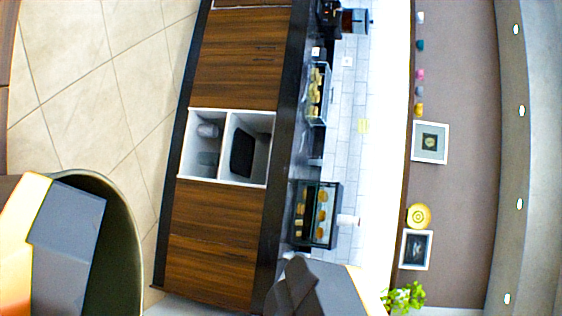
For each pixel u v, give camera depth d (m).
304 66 2.620
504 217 2.475
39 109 1.574
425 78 2.994
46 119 1.627
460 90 2.904
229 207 2.559
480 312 2.558
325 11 2.893
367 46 3.162
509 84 2.574
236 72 2.721
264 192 2.518
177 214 2.645
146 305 2.571
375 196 2.940
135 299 0.315
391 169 2.944
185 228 2.612
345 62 3.182
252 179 3.195
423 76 3.001
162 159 2.712
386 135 2.999
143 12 2.278
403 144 2.953
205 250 2.549
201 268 2.534
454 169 2.818
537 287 1.891
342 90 3.150
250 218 2.511
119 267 0.318
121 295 0.317
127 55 2.195
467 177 2.780
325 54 3.062
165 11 2.517
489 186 2.721
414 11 2.906
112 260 0.319
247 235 2.496
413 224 2.733
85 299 0.323
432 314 2.659
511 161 2.452
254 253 2.463
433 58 3.003
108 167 2.137
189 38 2.890
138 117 2.387
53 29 1.579
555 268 1.878
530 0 2.188
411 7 2.918
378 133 3.018
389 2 3.182
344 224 2.642
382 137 3.004
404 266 2.681
